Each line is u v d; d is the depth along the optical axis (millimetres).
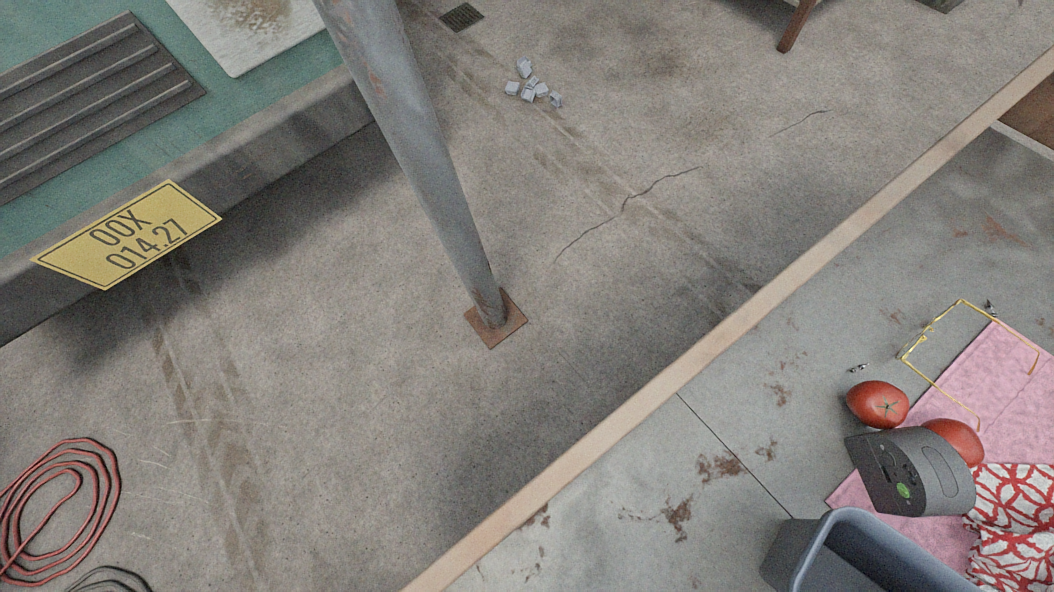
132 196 957
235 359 1340
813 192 1367
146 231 1016
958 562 508
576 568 549
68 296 1015
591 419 1156
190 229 1080
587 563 550
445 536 1078
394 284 1390
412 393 1237
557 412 1173
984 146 736
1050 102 683
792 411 598
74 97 792
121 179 950
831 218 1323
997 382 582
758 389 614
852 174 1378
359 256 1448
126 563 1131
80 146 850
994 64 1498
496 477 1122
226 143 995
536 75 1712
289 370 1306
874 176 1367
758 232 1330
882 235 690
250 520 1142
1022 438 552
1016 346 597
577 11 1845
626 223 1392
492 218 1455
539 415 1174
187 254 1529
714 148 1477
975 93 1456
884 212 382
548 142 1565
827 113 1487
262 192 1611
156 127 916
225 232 1552
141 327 1424
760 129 1489
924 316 632
